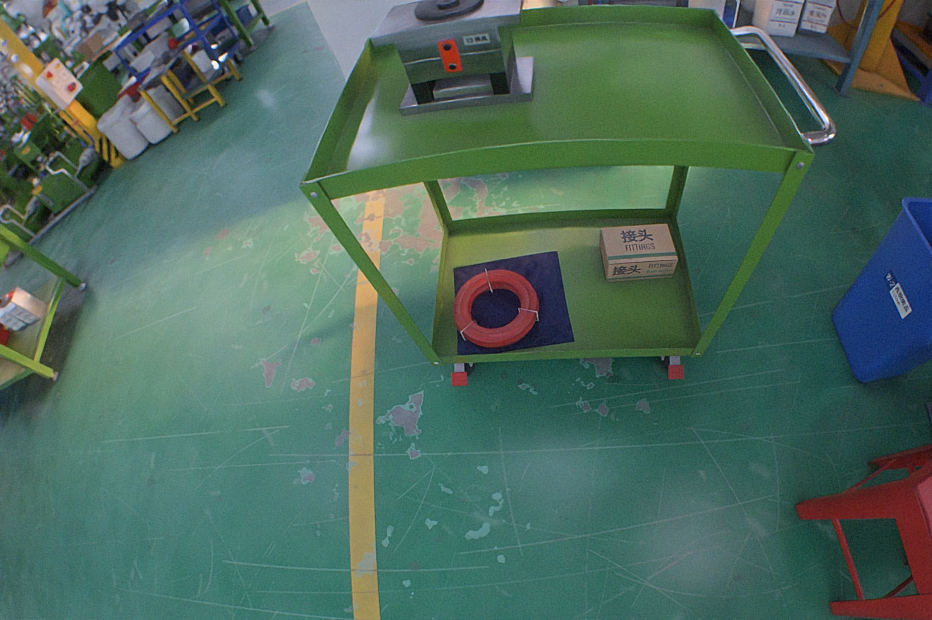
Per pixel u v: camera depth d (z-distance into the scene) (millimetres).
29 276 2252
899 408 981
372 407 1246
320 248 1487
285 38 2423
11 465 1583
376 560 1109
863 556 890
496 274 1083
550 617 1000
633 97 505
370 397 1257
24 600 1286
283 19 2663
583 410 1145
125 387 1494
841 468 974
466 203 1432
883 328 852
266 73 2213
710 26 555
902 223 673
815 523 948
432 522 1118
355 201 1536
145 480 1325
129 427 1420
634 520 1039
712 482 1033
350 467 1200
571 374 1180
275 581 1132
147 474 1331
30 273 2264
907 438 951
